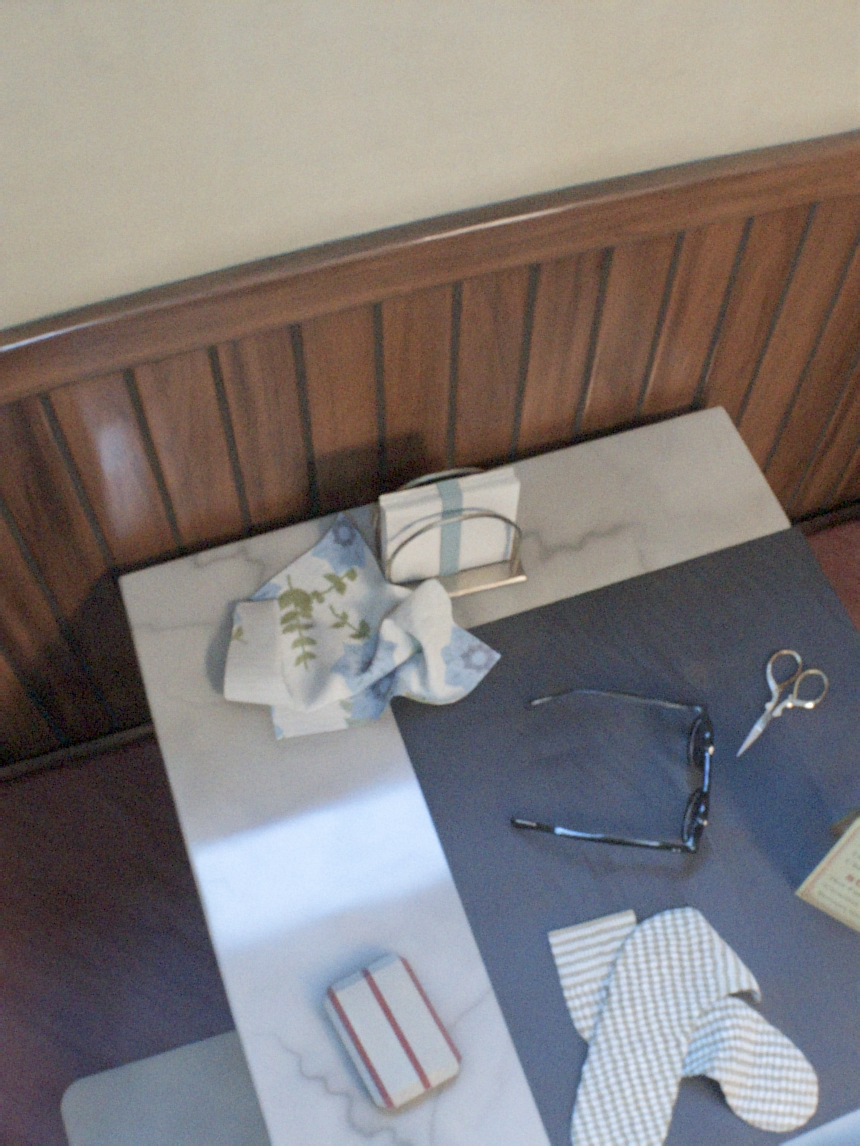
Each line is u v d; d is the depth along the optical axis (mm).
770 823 936
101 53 643
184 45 658
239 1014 861
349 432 1023
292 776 957
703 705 953
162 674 1001
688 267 983
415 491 948
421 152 789
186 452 970
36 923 1162
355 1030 835
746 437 1261
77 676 1211
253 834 932
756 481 1103
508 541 1024
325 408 984
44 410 871
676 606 1035
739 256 995
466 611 1033
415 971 879
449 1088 835
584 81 780
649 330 1041
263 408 957
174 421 932
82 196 724
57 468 930
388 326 925
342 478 1077
